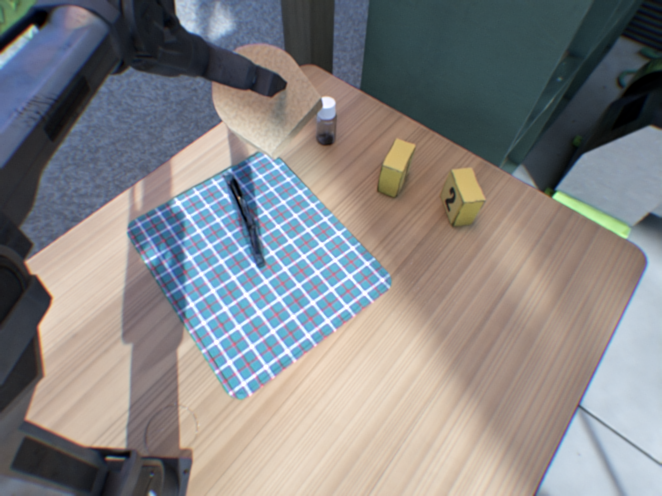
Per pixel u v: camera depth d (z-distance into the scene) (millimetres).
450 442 526
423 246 676
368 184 741
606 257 672
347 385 560
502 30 814
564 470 1163
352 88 875
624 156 1339
